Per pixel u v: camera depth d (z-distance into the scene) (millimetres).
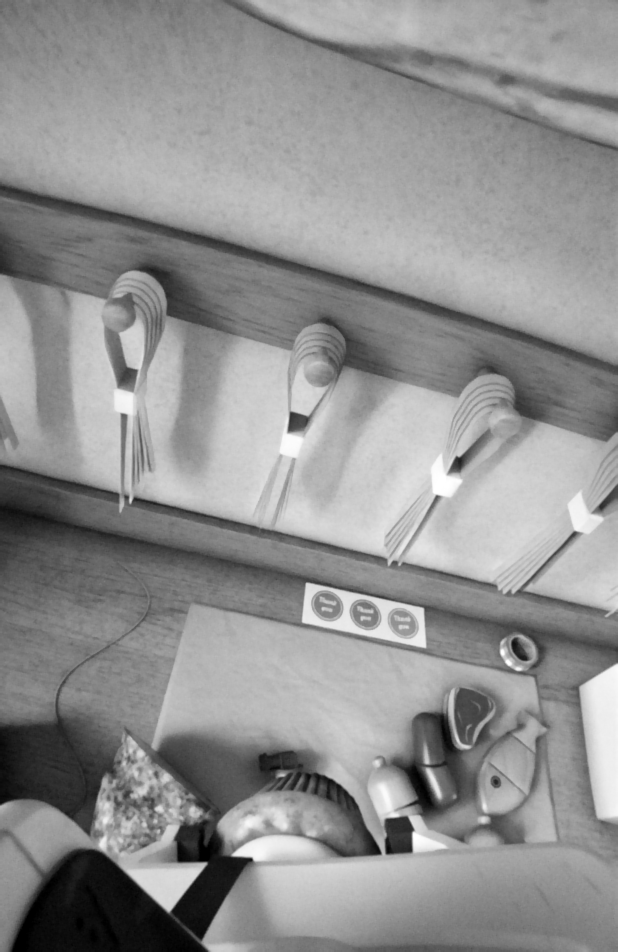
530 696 608
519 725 576
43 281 372
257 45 271
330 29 101
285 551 595
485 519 541
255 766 491
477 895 140
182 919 124
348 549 607
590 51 101
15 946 56
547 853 158
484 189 313
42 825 67
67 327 422
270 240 354
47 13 278
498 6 98
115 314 308
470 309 374
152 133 308
